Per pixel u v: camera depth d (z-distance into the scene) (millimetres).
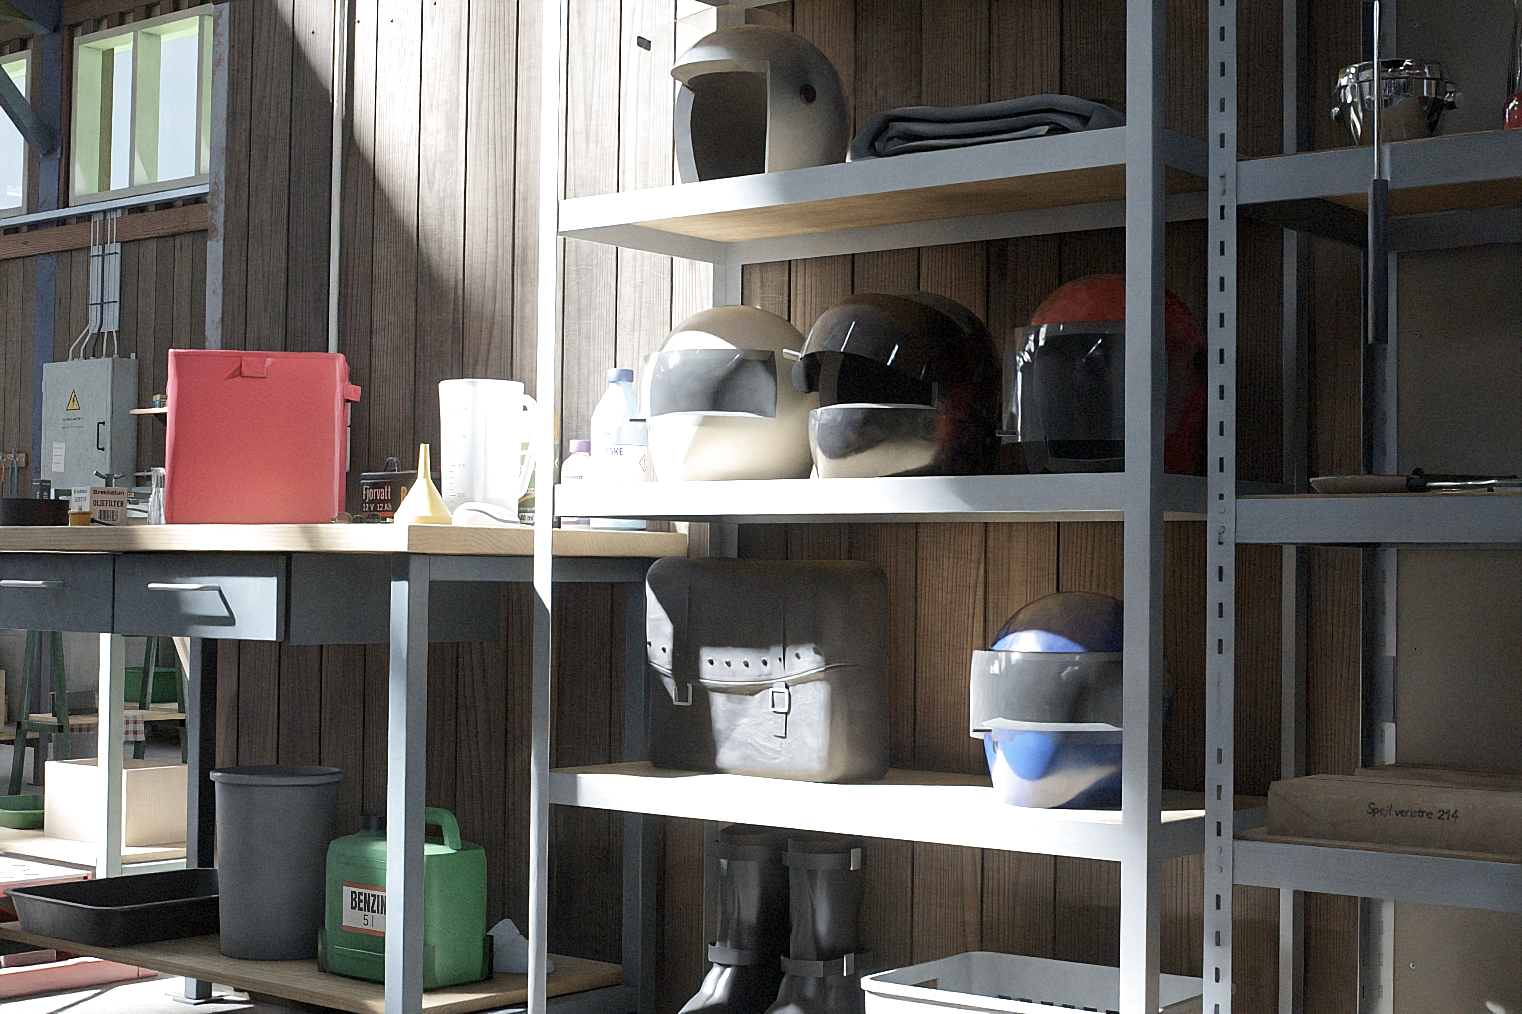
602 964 3604
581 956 3718
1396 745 2823
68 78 11724
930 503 2784
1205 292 3028
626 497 3107
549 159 3221
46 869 4726
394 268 4066
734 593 3150
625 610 3680
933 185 2797
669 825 3603
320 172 4209
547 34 3232
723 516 3533
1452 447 2790
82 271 11547
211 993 4266
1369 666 2840
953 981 3073
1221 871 2478
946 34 3311
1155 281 2602
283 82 4288
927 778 3146
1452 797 2360
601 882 3695
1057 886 3143
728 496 2991
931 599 3295
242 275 4347
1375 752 2839
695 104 3307
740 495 2978
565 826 3751
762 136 3377
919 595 3309
